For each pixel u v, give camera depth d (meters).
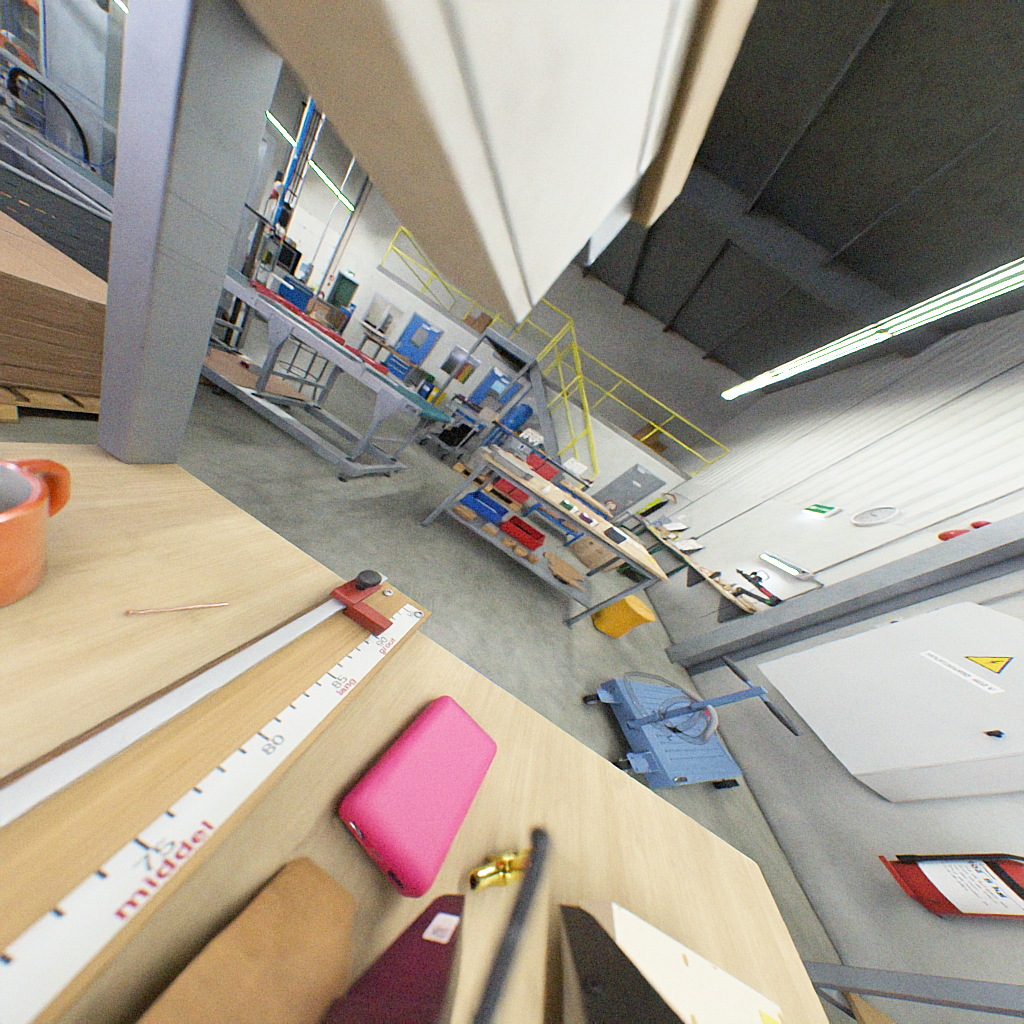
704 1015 0.153
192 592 0.218
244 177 0.181
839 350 3.100
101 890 0.105
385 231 9.897
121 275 0.195
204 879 0.128
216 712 0.160
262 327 4.530
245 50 0.147
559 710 1.413
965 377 3.495
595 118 0.080
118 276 0.195
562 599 2.487
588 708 1.541
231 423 1.860
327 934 0.120
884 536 2.506
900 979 0.769
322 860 0.150
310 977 0.107
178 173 0.164
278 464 1.780
